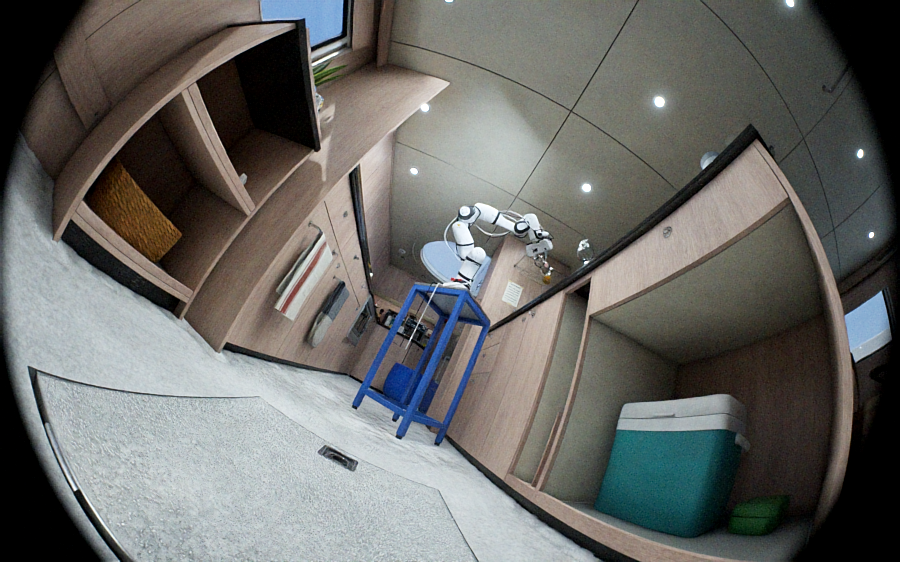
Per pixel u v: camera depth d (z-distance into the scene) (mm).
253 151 840
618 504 387
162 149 480
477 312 1473
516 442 773
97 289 180
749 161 271
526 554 266
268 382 715
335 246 1222
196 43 363
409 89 1322
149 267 370
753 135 245
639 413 525
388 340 1388
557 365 897
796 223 174
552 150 1602
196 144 441
